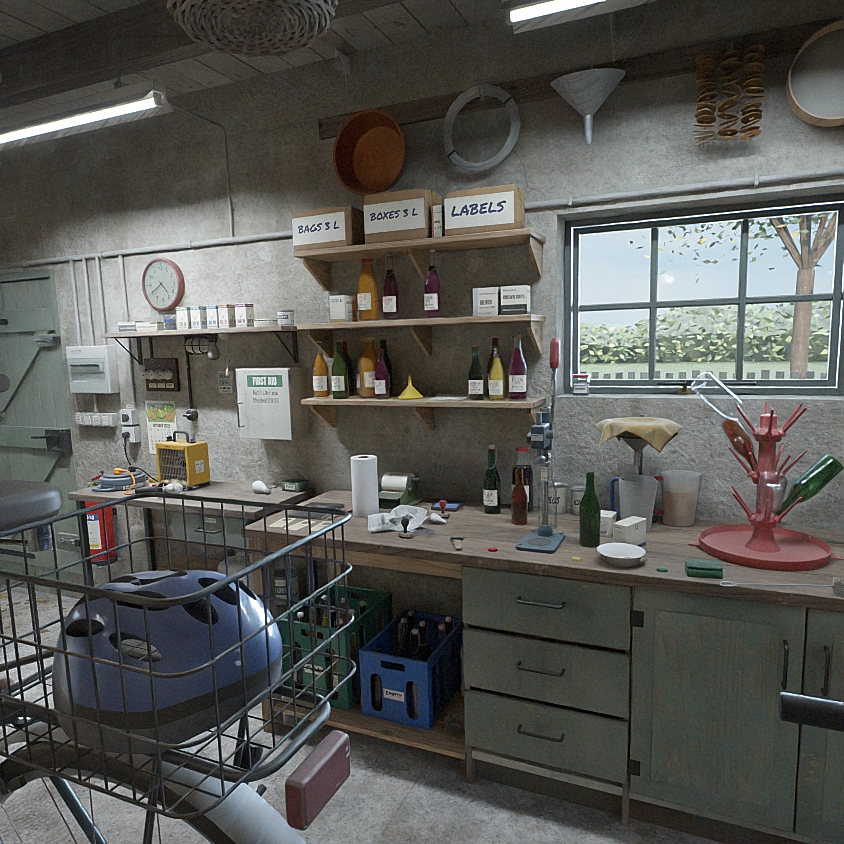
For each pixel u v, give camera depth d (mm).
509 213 2266
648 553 1999
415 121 2571
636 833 1966
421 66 2552
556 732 2023
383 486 2712
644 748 1914
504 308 2389
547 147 2399
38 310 3660
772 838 1858
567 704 1994
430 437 2764
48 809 2140
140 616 557
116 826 2055
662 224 2416
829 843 1761
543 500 2156
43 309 3642
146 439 3455
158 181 3175
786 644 1690
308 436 3022
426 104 2537
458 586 2810
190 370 3261
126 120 2499
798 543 2026
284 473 3110
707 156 2189
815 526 2213
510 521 2391
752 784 1799
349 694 2444
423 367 2731
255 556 2427
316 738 2485
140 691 535
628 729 1947
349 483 2966
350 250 2528
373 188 2662
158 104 2334
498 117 2457
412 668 2294
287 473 3103
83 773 691
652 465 2405
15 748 2475
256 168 2932
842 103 1974
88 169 3353
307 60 2716
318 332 2782
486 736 2128
